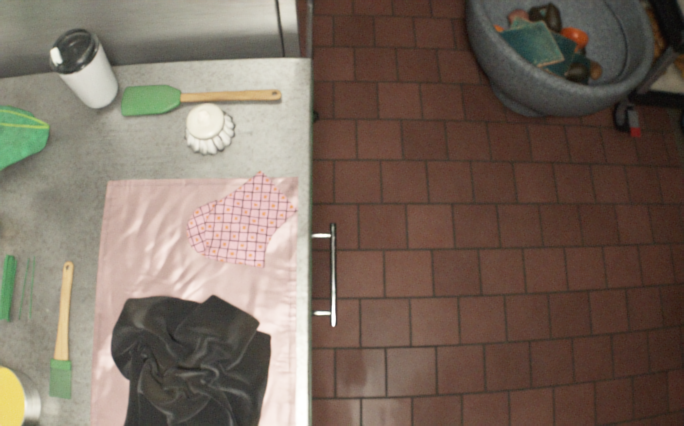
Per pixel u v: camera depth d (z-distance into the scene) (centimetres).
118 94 86.9
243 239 77.7
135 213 80.0
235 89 87.1
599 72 167.4
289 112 85.8
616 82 142.0
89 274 76.9
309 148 83.9
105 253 77.9
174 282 76.7
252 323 73.2
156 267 77.4
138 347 71.9
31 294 75.4
